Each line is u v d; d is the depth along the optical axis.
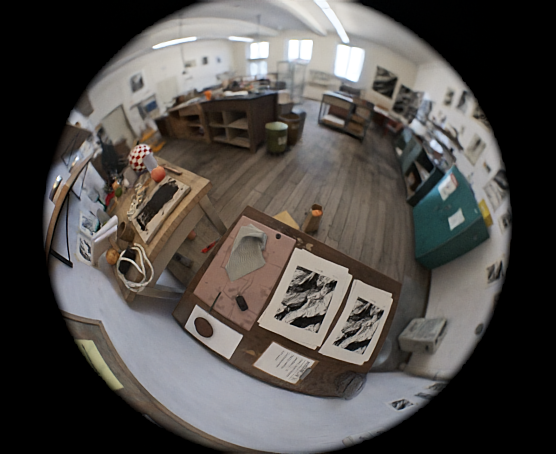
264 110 1.584
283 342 0.419
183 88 3.037
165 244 0.437
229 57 3.257
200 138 2.239
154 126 3.163
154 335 0.240
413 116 2.023
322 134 2.459
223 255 0.594
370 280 0.541
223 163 1.862
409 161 1.699
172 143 2.427
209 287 0.518
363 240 1.314
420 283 1.007
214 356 0.370
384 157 2.289
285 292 0.524
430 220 1.015
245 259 0.584
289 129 1.822
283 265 0.583
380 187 1.749
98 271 0.182
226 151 2.030
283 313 0.480
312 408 0.167
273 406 0.169
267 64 3.675
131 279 0.280
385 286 0.519
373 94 2.984
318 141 2.277
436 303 0.657
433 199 1.009
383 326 0.414
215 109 1.469
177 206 0.434
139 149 0.440
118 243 0.337
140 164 0.482
